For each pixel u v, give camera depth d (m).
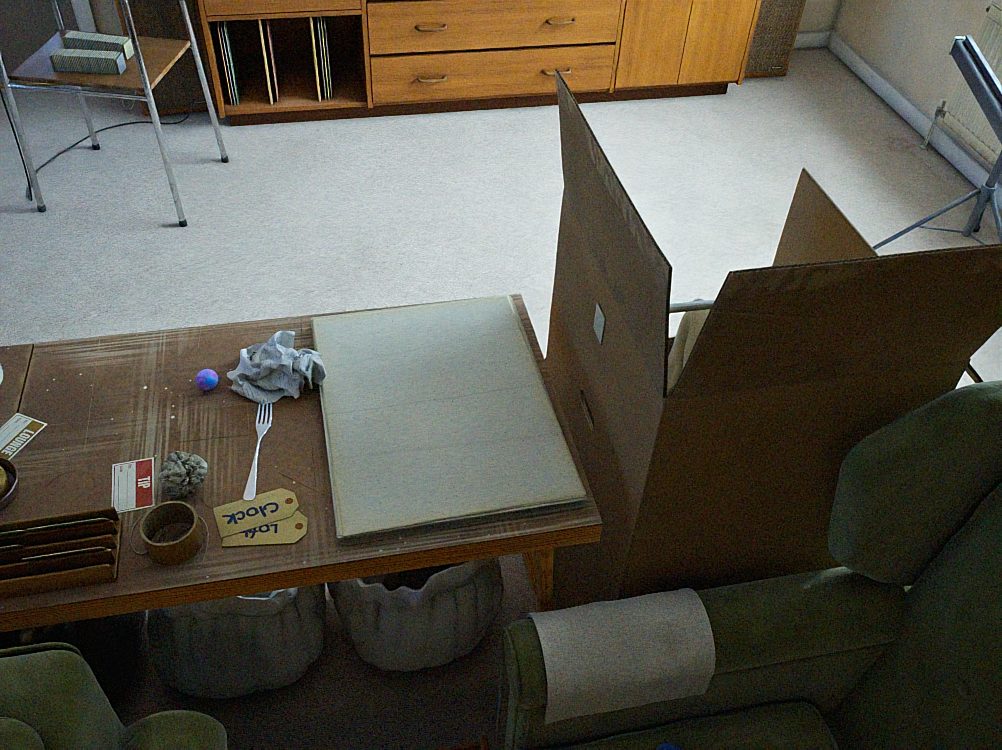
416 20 3.430
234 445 1.445
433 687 1.944
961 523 1.334
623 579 1.493
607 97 3.890
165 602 1.274
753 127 3.790
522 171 3.470
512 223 3.215
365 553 1.306
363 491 1.360
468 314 1.666
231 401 1.515
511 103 3.816
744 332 1.084
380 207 3.257
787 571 1.586
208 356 1.591
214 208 3.213
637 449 1.332
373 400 1.498
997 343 2.839
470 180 3.409
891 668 1.441
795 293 1.032
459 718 1.896
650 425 1.265
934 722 1.339
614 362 1.393
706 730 1.438
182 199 3.246
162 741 1.220
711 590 1.426
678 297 2.946
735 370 1.161
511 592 2.121
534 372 1.561
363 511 1.333
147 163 3.410
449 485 1.374
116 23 3.666
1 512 1.334
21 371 1.547
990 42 3.288
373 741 1.854
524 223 3.218
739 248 3.157
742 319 1.059
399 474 1.386
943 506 1.289
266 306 2.836
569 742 1.457
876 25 4.018
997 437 1.192
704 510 1.396
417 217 3.220
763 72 4.093
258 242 3.077
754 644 1.372
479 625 1.912
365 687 1.938
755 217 3.301
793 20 3.941
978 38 3.345
